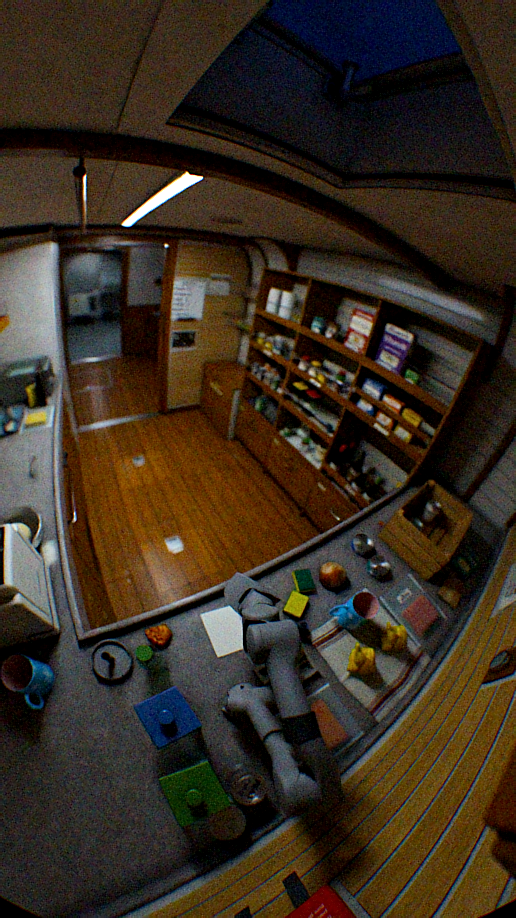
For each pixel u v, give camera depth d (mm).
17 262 1073
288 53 205
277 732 295
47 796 204
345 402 1647
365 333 1516
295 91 272
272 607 426
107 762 319
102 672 500
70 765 282
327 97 299
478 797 113
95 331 5551
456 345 1245
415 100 239
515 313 816
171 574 1676
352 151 403
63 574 675
